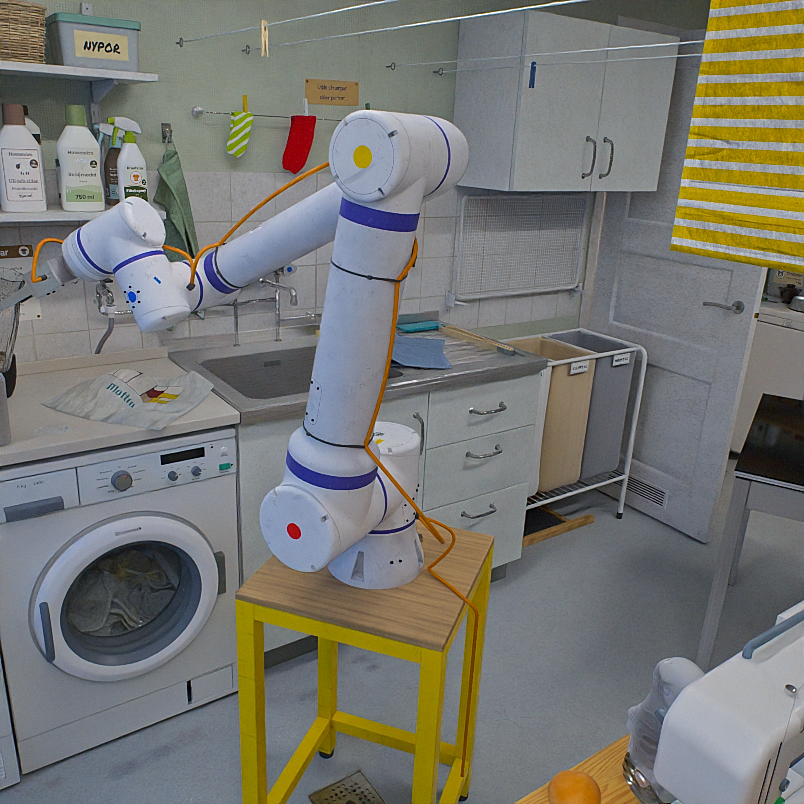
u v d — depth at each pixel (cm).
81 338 222.6
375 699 222.7
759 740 75.2
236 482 201.4
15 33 172.0
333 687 193.5
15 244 205.2
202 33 216.4
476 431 245.2
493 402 245.7
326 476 120.3
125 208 133.1
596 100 265.1
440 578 148.9
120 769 194.3
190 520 194.6
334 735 200.3
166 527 186.4
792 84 75.1
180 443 185.7
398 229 106.6
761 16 76.6
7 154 178.9
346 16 239.7
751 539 326.0
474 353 255.5
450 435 238.9
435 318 296.1
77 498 175.1
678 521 327.7
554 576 290.8
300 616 139.3
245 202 238.9
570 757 205.1
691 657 248.1
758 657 86.7
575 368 293.2
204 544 194.5
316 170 126.8
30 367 210.6
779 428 235.2
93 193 191.8
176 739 204.7
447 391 232.4
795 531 334.9
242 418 191.4
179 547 190.3
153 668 196.7
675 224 88.5
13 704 181.9
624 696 228.9
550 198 310.2
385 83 254.7
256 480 202.1
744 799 74.9
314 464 120.1
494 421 248.7
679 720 80.2
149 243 135.6
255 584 145.2
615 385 312.9
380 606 140.3
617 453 329.1
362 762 200.1
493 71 253.8
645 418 334.2
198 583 197.6
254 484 202.1
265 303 253.6
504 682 232.4
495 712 220.0
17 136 179.2
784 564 307.4
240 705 151.2
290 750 202.9
